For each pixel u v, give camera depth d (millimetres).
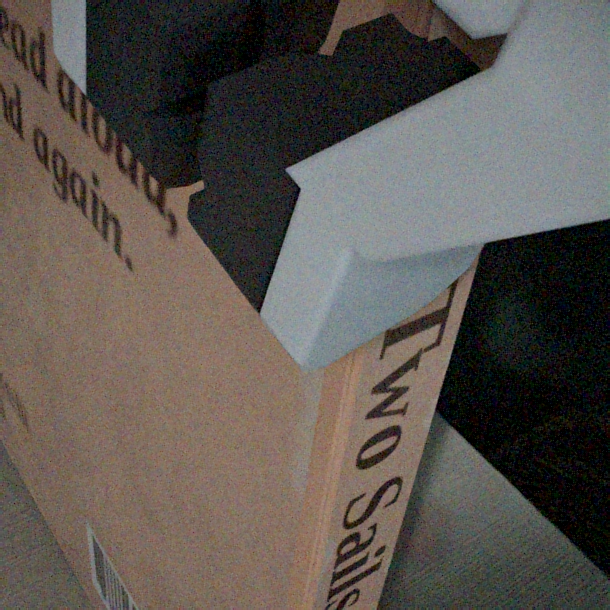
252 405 100
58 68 118
